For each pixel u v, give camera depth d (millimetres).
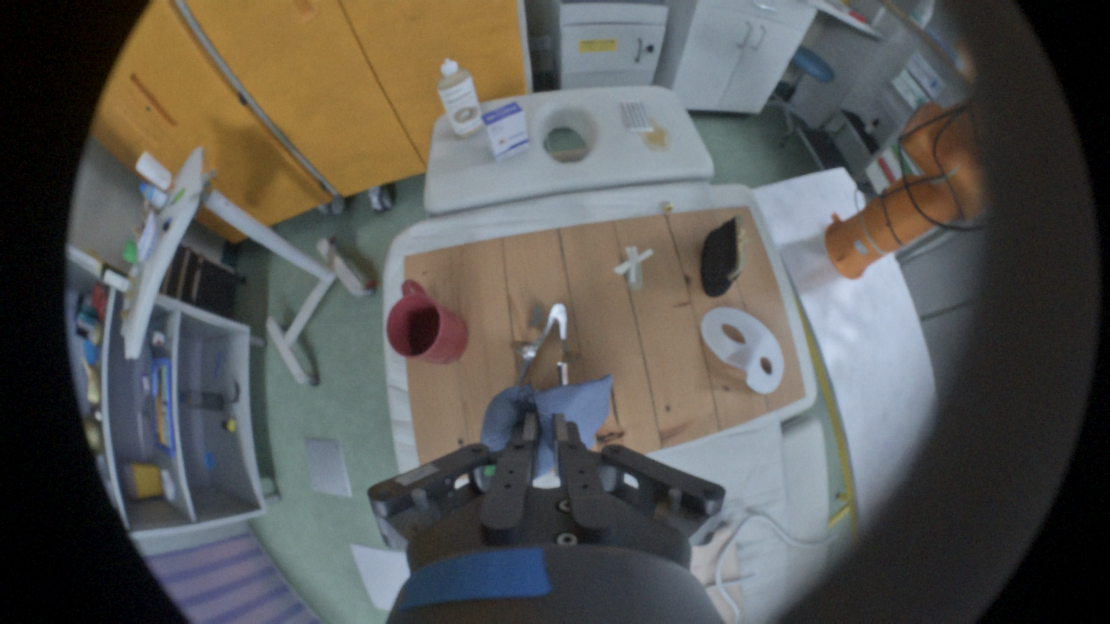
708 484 91
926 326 980
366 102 718
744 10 828
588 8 799
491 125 443
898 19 594
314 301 1018
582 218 493
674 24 1035
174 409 371
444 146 540
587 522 68
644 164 535
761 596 291
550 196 527
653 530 72
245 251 1194
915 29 532
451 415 390
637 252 476
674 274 467
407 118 843
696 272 469
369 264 1194
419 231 478
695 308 451
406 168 1065
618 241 481
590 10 808
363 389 1024
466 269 459
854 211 635
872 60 909
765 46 1000
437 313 431
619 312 446
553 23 1020
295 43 413
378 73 642
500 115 448
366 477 906
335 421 967
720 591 272
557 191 521
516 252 470
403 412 387
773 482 366
